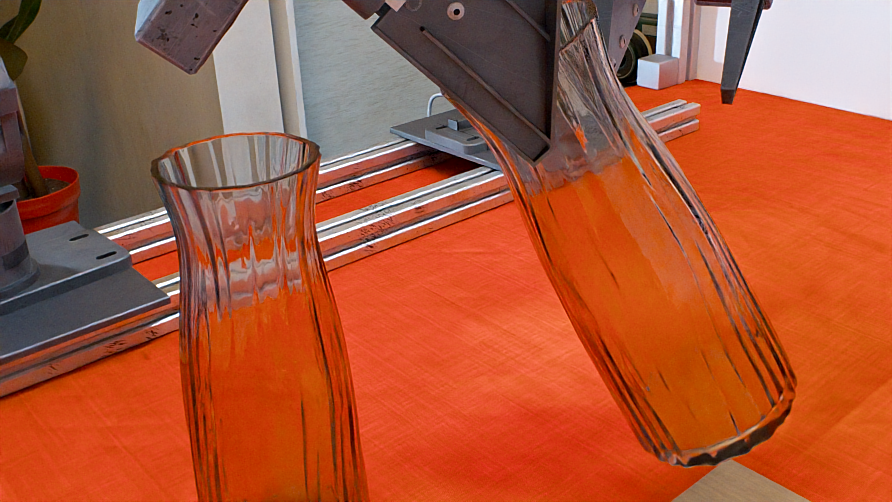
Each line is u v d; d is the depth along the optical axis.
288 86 1.381
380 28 0.292
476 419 0.535
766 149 0.936
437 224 0.781
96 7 1.586
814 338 0.599
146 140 1.593
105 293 0.622
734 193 0.832
